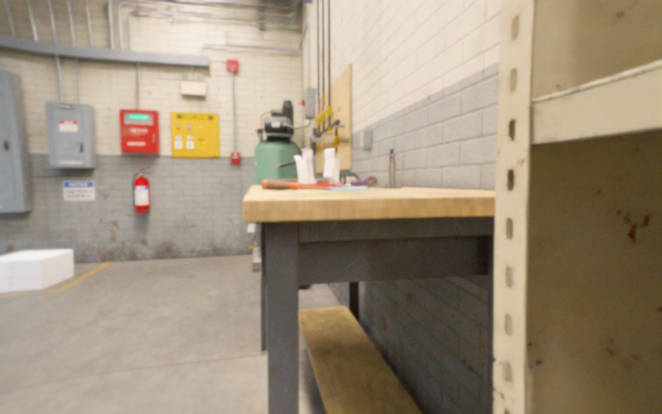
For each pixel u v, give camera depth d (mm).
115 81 4216
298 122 4641
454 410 1198
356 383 1338
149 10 4247
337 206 642
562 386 334
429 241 837
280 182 1072
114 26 4188
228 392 1650
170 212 4402
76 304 2854
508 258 302
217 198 4497
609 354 342
